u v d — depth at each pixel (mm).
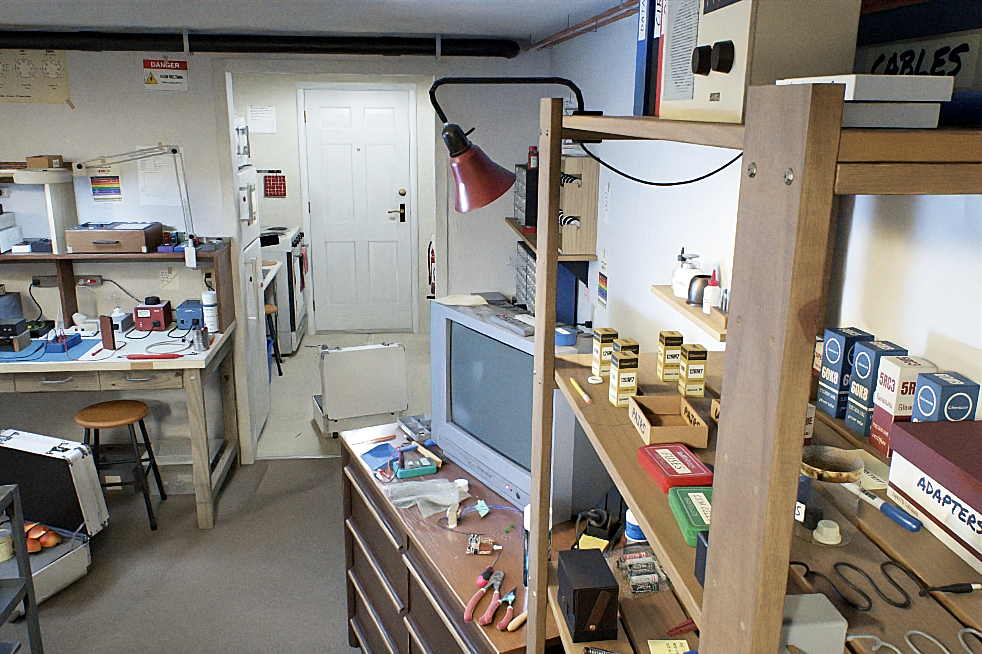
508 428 2139
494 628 1661
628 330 2645
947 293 1096
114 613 3006
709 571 618
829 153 461
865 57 830
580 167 2972
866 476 954
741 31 664
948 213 1091
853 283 1324
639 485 930
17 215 3823
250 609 3039
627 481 940
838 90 452
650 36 1238
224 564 3334
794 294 481
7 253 3607
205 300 3713
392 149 6381
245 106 6165
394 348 4543
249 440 4230
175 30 3607
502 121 3964
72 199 3773
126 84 3730
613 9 2277
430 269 6650
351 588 2771
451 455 2401
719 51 683
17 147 3747
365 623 2676
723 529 589
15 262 3846
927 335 1140
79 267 3916
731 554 576
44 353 3436
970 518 772
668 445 991
